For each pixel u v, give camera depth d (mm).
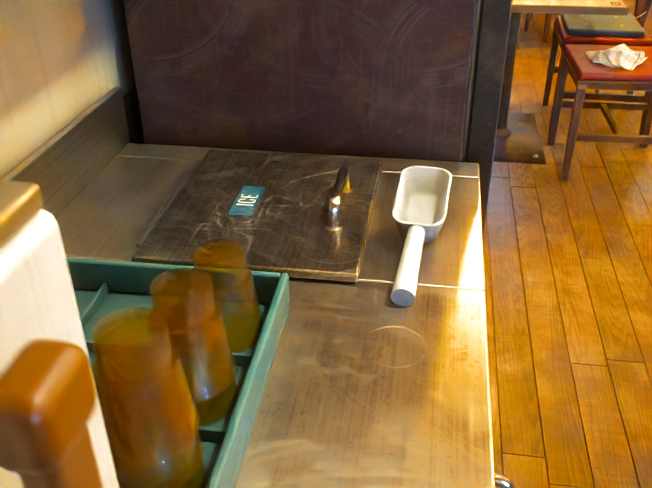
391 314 747
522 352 2019
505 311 2182
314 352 696
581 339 2066
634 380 1918
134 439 592
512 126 3398
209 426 604
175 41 1060
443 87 1033
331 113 1080
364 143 1096
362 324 733
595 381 1916
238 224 882
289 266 801
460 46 999
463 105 1042
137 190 993
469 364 680
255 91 1081
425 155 1091
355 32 1012
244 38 1041
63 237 886
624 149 3192
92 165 1014
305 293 781
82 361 176
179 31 1051
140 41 1068
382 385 656
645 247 2489
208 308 745
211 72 1076
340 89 1058
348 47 1024
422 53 1012
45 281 288
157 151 1104
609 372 1957
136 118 1196
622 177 2954
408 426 613
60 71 947
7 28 825
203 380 652
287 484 561
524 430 1768
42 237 285
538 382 1914
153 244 843
